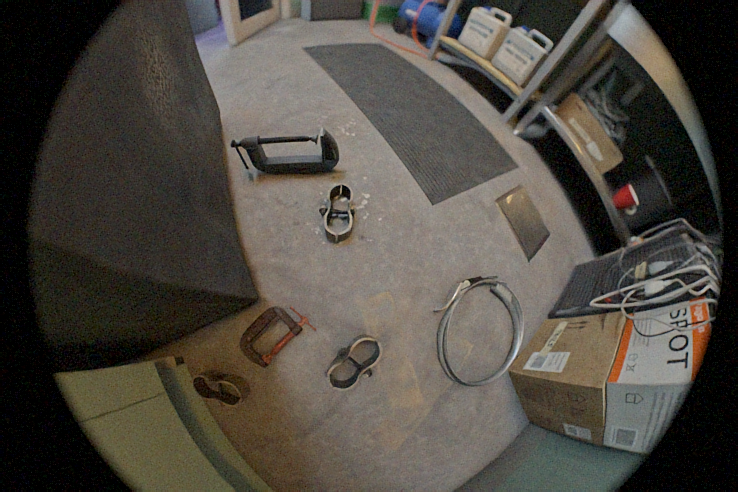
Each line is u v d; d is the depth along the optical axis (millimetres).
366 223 390
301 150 422
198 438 133
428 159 477
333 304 328
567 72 316
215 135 303
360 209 397
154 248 84
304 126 451
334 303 329
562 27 335
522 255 444
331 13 872
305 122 457
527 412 285
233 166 378
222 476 105
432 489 204
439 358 320
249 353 258
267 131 427
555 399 203
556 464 118
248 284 254
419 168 461
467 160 510
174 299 112
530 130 747
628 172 450
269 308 290
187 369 220
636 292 166
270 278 321
